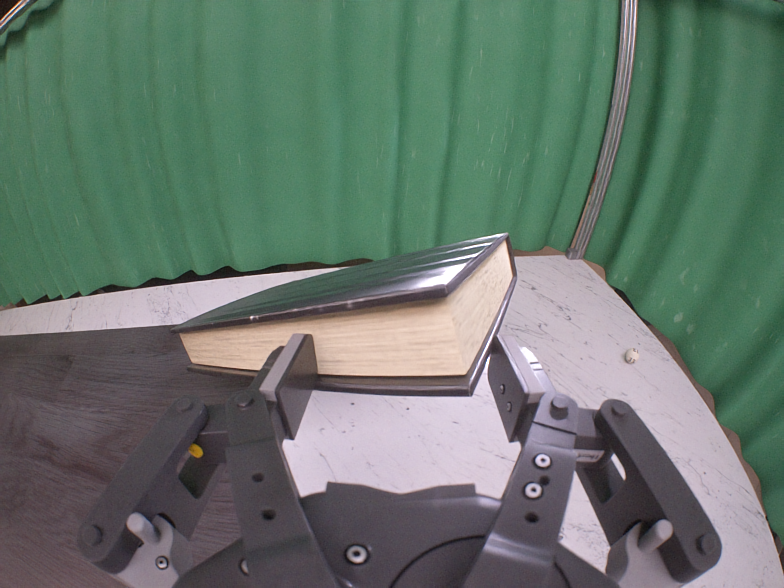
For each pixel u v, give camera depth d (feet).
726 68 0.446
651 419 0.835
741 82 0.412
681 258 1.050
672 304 1.143
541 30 0.954
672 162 0.999
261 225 1.363
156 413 0.788
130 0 0.458
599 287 1.531
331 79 0.992
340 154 1.223
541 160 1.449
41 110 0.544
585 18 0.871
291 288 0.654
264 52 0.895
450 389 0.290
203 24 0.691
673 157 0.983
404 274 0.369
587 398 0.947
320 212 1.380
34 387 0.660
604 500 0.184
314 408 0.908
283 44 0.893
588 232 1.634
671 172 1.026
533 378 0.276
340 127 1.147
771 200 0.473
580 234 1.688
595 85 1.152
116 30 0.528
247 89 0.956
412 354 0.320
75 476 0.484
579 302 1.408
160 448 0.172
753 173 0.547
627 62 0.942
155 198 1.132
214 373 0.542
